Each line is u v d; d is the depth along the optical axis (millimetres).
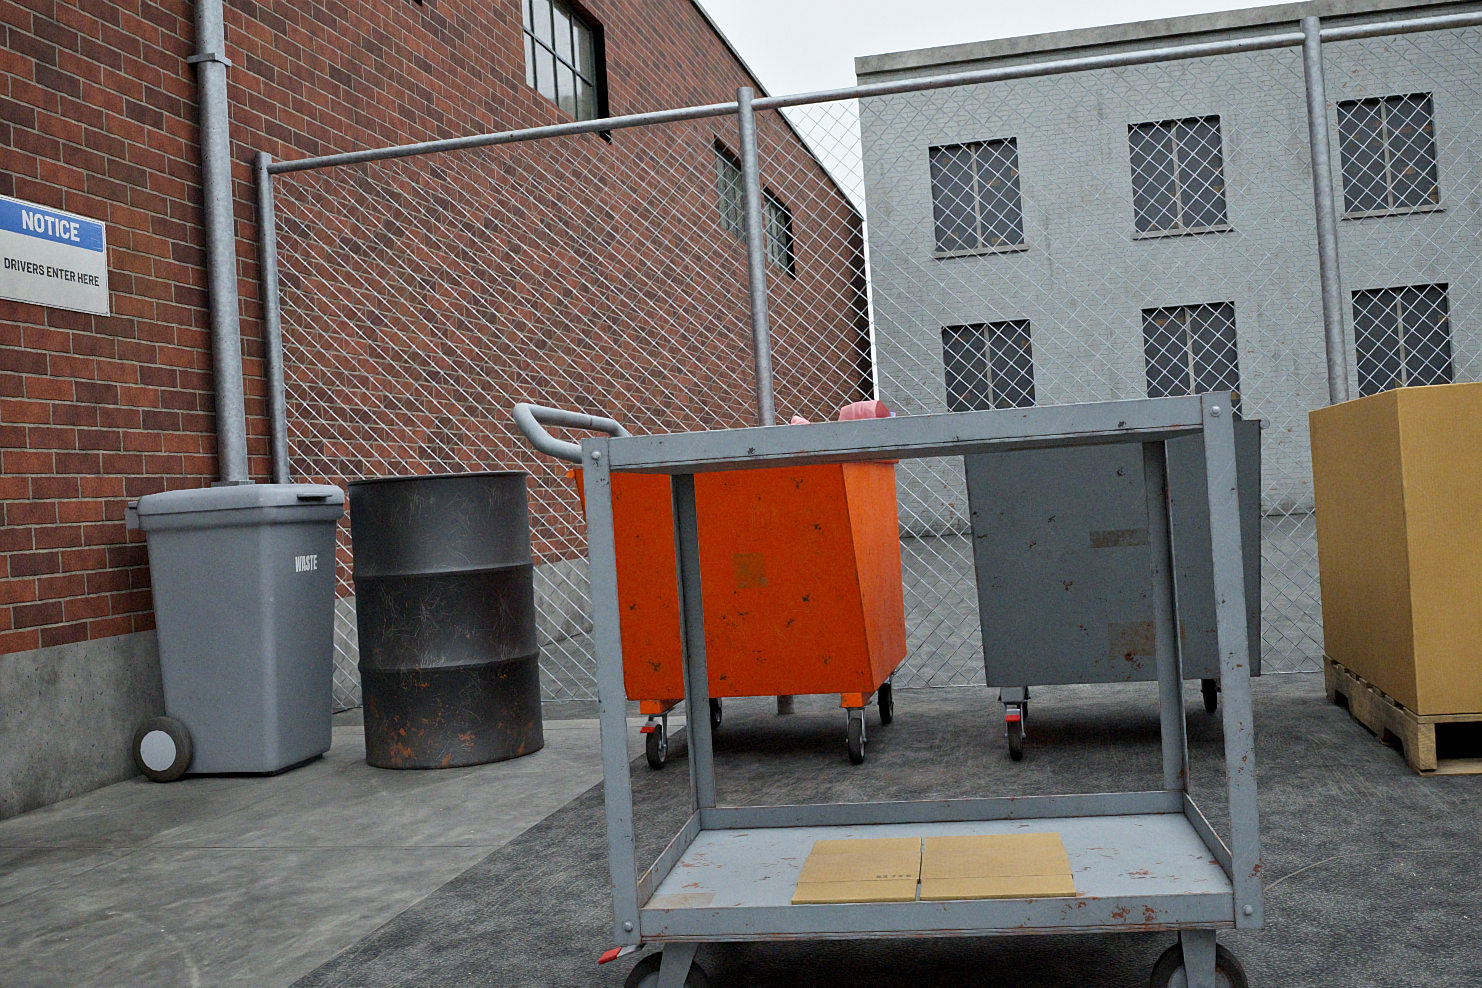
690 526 2486
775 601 3745
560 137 8767
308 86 5740
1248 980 2024
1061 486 3458
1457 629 3207
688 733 2453
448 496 4232
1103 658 3662
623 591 3810
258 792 4008
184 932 2630
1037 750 3881
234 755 4248
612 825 1884
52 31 4226
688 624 2486
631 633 3869
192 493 4235
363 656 4340
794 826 2454
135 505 4306
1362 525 3705
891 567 4375
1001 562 3582
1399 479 3261
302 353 5564
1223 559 1768
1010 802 2399
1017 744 3724
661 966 1928
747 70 14561
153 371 4621
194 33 4965
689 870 2210
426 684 4213
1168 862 2064
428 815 3556
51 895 2961
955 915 1821
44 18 4194
